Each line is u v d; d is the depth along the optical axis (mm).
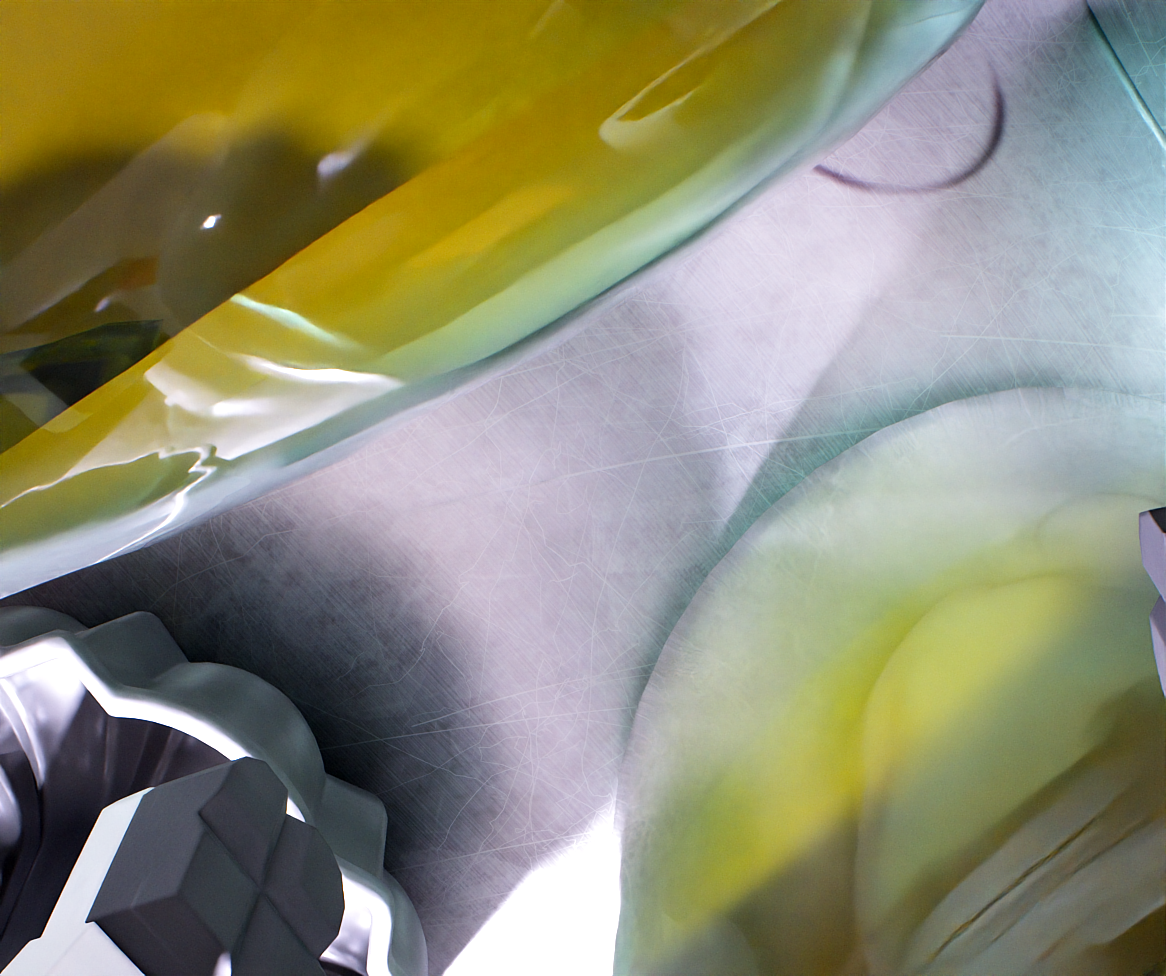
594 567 322
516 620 331
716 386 292
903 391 288
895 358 283
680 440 301
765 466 303
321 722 351
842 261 269
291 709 308
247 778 86
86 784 350
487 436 303
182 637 338
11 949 307
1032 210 251
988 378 283
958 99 234
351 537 320
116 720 342
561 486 310
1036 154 240
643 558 320
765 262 271
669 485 308
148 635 290
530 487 310
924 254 265
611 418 299
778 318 280
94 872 82
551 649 335
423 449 306
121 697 245
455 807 364
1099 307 265
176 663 297
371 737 353
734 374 290
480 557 322
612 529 316
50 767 349
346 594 329
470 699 345
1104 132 231
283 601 331
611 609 328
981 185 249
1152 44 201
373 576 326
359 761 357
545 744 351
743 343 285
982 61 225
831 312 278
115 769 348
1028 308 269
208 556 324
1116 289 260
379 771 359
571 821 364
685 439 301
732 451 302
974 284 268
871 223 261
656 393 294
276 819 89
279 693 309
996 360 279
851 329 280
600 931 385
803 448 299
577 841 368
